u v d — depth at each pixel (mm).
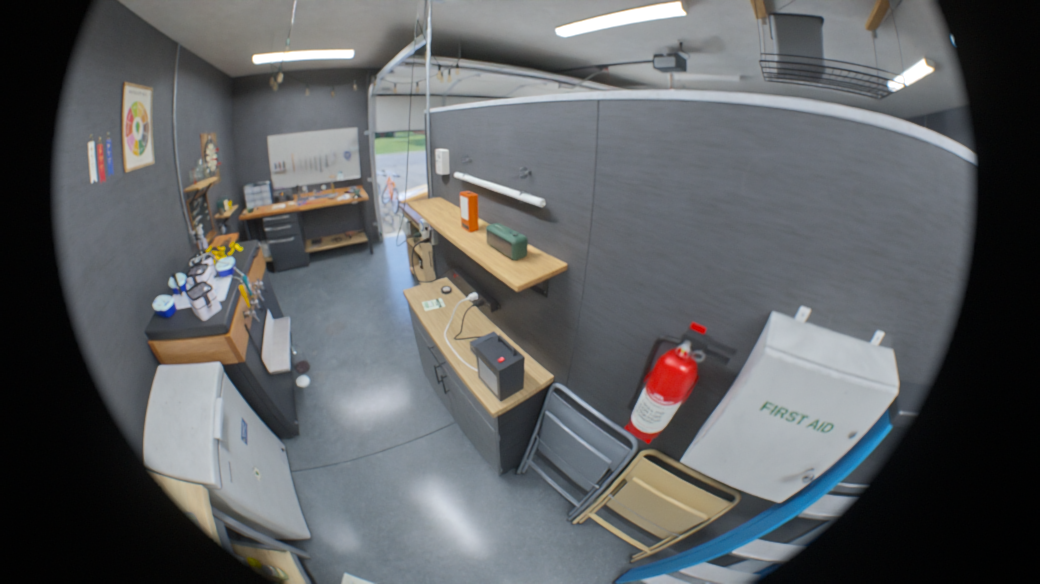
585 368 823
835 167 266
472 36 2654
